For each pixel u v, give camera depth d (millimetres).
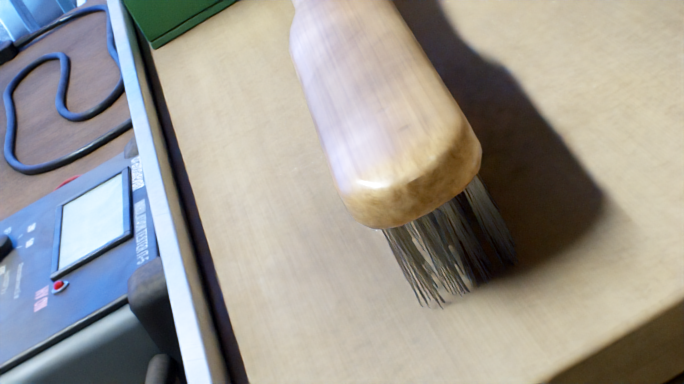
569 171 349
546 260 320
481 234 344
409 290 339
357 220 315
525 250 328
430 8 494
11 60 1557
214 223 430
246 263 395
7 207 1137
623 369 287
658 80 366
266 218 414
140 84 553
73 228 750
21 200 1135
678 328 286
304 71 385
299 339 345
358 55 372
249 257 397
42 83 1409
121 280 665
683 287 286
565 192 341
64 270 704
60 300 681
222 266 401
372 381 313
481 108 405
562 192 342
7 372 653
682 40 378
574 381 286
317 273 369
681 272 291
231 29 591
